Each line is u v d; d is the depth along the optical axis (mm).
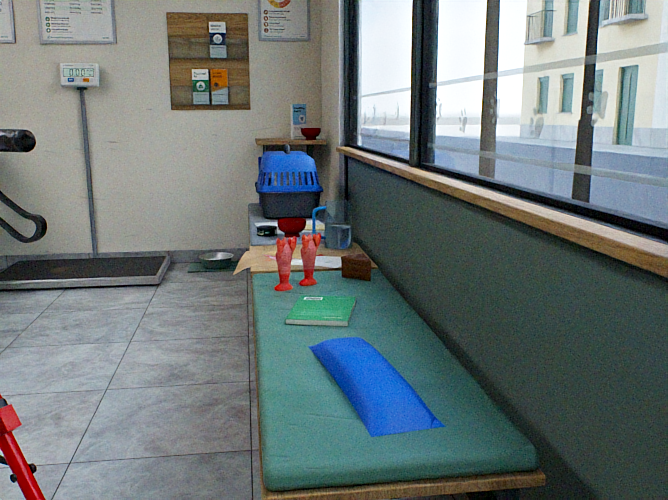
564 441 1144
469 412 1088
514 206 1176
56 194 4085
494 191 1403
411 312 1641
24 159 4019
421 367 1283
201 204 4219
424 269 2016
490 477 961
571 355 1110
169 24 3966
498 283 1423
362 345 1291
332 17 3575
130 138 4078
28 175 4040
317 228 2805
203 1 3977
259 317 1608
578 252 1075
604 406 1011
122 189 4133
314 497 921
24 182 4045
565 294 1124
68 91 3975
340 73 3400
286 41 4089
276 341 1435
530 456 964
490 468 957
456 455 955
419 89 2015
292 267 2154
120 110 4037
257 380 1317
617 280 964
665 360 859
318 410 1098
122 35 3953
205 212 4232
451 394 1159
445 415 1078
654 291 877
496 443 985
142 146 4098
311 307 1638
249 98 4116
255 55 4081
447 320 1799
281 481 916
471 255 1589
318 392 1170
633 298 926
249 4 4016
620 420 968
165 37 3989
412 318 1592
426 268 1994
